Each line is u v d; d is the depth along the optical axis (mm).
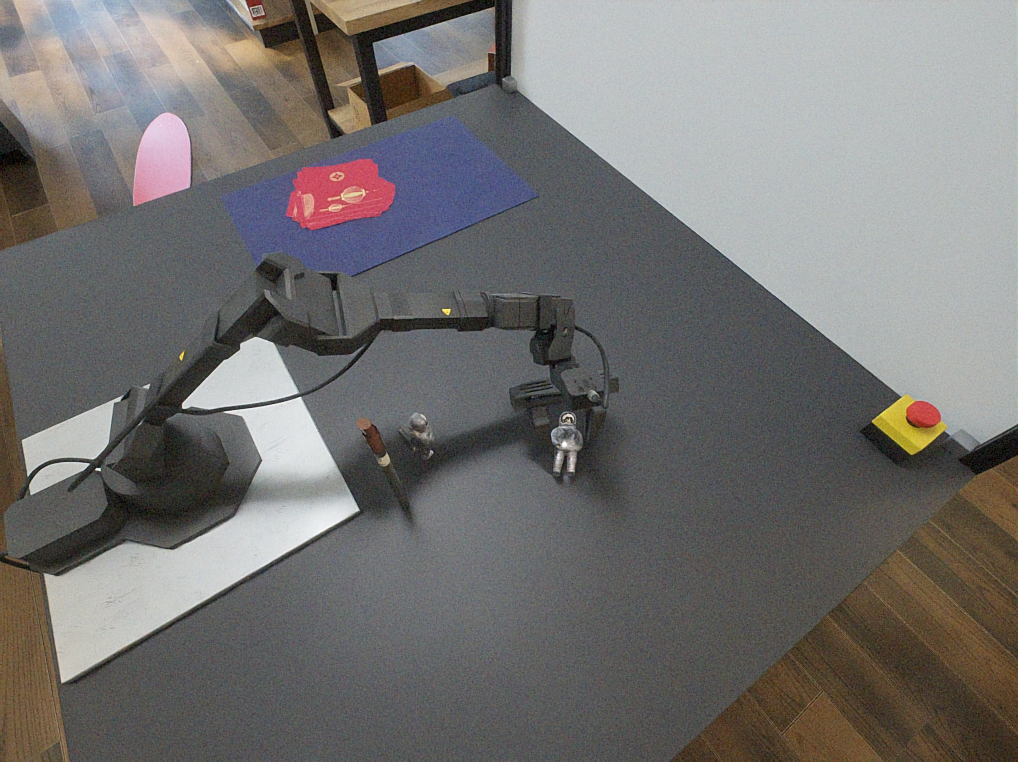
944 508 1545
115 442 488
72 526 639
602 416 706
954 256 673
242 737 576
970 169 617
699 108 895
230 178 1122
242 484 717
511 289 950
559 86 1181
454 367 853
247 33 3163
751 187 881
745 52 781
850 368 858
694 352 874
